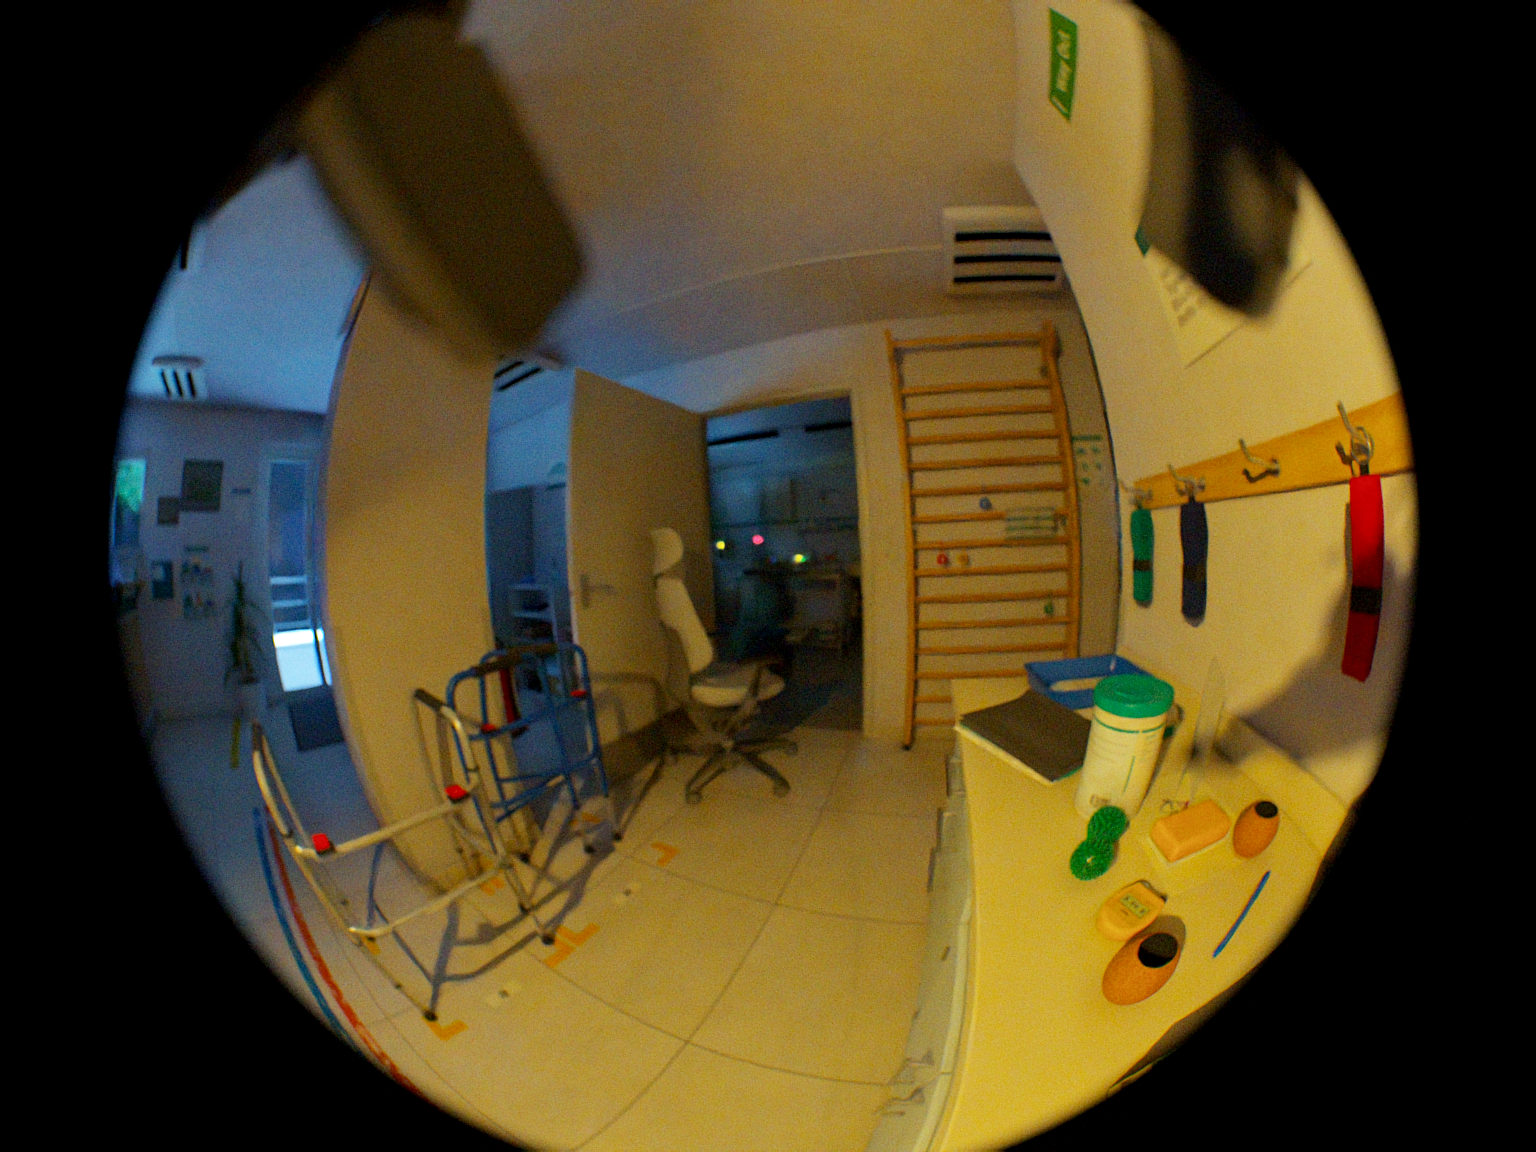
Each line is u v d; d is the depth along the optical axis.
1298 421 0.157
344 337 0.731
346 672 0.690
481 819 0.788
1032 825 0.346
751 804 1.592
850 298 1.905
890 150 0.886
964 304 1.857
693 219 1.266
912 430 2.096
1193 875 0.133
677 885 1.055
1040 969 0.141
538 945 0.657
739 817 1.492
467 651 1.119
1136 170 0.284
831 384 2.247
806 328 2.248
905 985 0.565
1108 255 0.543
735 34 0.440
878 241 1.415
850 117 0.759
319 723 1.481
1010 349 1.862
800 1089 0.258
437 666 1.000
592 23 0.310
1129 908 0.145
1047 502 1.824
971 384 1.869
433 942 0.486
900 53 0.467
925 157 0.891
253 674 1.233
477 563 1.193
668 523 2.258
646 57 0.486
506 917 0.732
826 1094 0.234
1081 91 0.252
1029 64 0.324
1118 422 0.736
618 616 1.887
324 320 1.030
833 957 0.718
